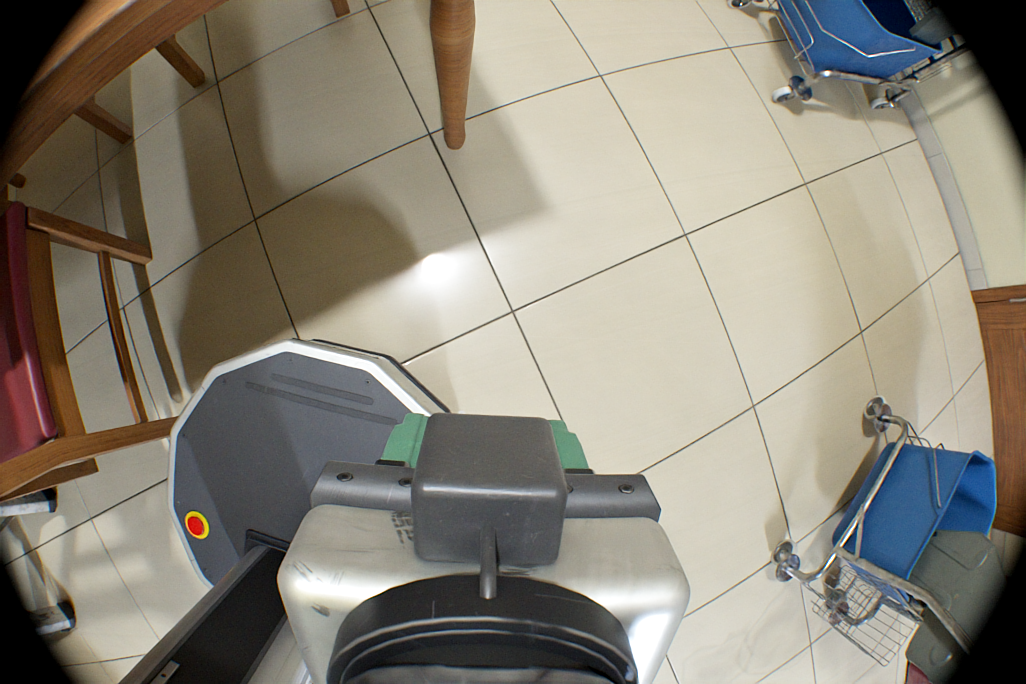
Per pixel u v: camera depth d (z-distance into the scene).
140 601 0.881
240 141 0.909
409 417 0.187
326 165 0.929
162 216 0.892
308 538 0.103
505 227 0.963
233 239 0.912
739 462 1.013
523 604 0.082
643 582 0.098
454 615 0.078
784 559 0.938
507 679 0.072
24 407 0.432
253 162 0.913
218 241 0.911
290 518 0.673
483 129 0.958
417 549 0.100
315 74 0.923
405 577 0.096
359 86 0.933
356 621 0.085
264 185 0.917
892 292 1.060
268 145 0.916
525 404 0.969
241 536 0.665
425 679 0.071
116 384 0.882
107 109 0.863
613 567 0.103
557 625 0.079
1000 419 1.076
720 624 1.015
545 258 0.970
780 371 1.021
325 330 0.932
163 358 0.896
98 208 0.870
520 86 0.965
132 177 0.880
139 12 0.204
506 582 0.087
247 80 0.907
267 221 0.918
